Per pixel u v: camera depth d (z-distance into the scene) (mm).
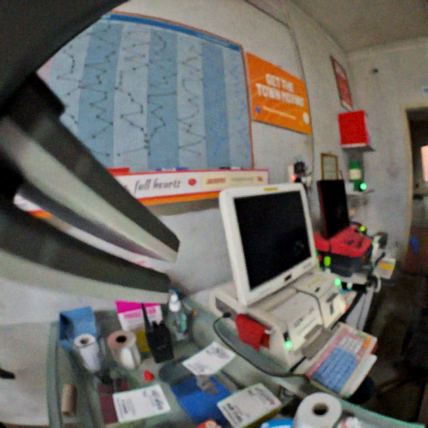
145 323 392
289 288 569
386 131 1876
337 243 840
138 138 673
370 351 398
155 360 394
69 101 515
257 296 498
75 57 492
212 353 441
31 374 401
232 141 912
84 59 514
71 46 472
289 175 1169
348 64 2059
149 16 617
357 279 767
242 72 928
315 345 411
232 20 882
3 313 384
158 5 636
